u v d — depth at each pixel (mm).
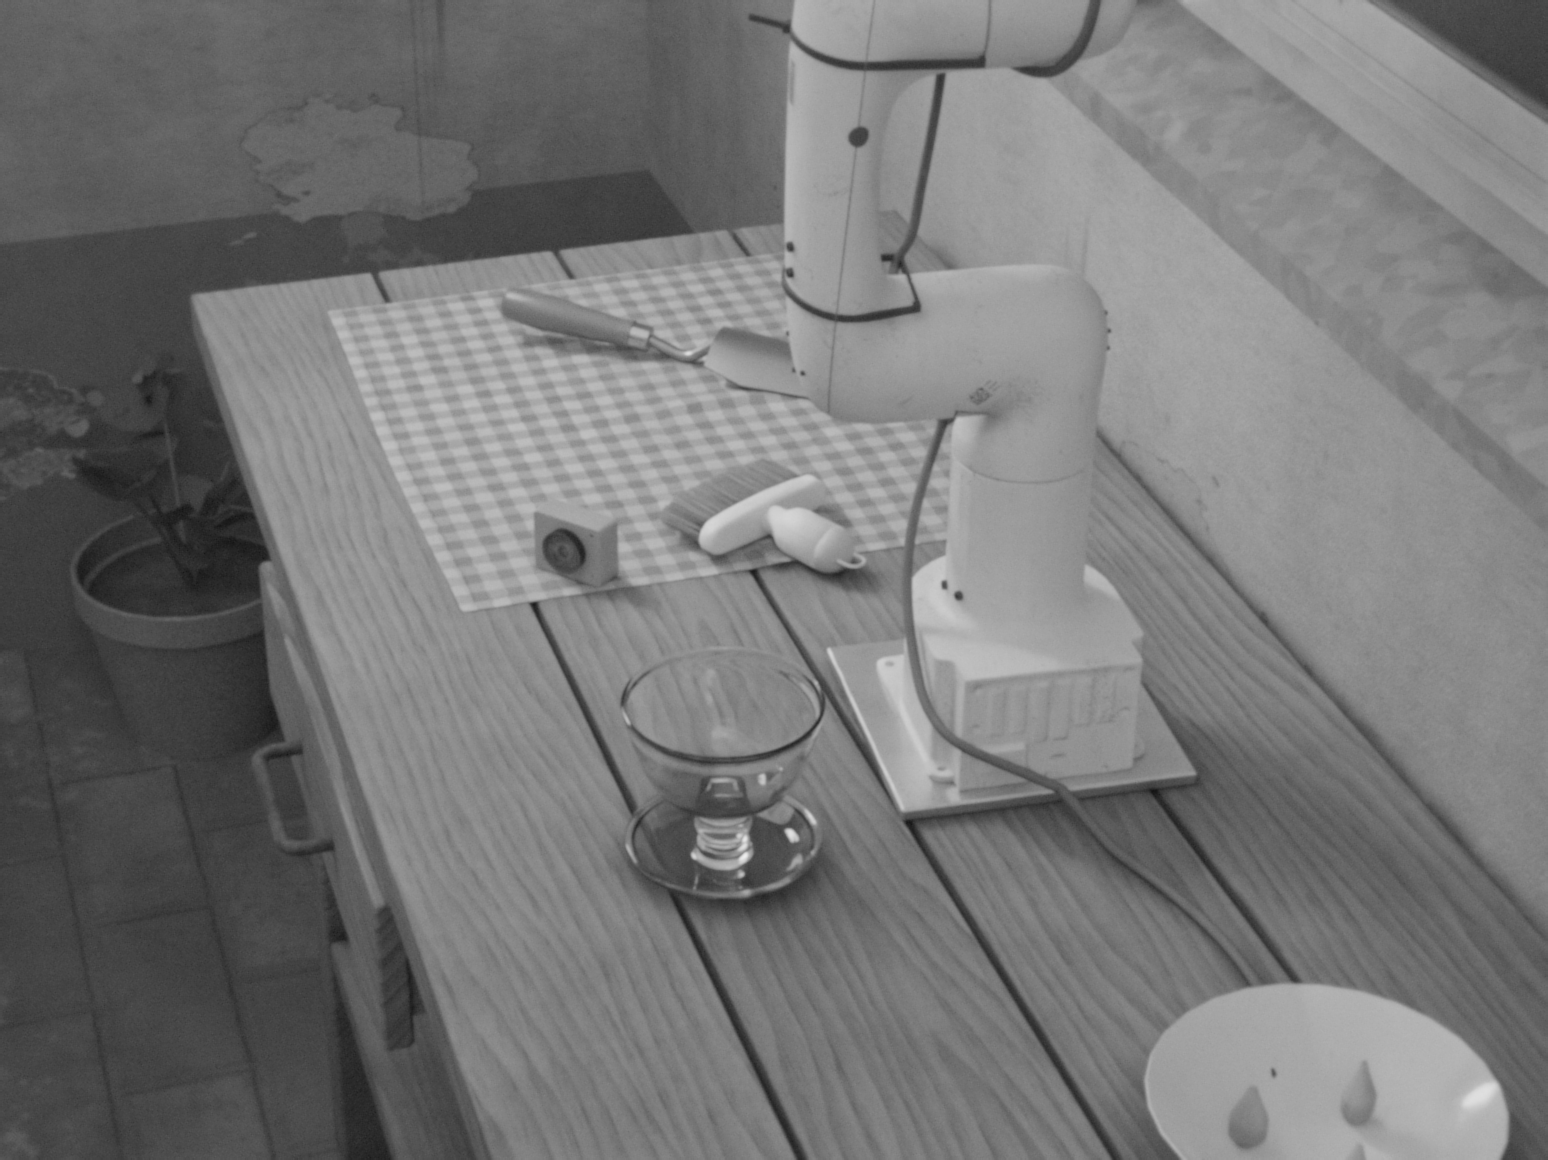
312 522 1907
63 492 3217
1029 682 1606
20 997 2762
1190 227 1905
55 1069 2673
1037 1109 1417
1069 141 2078
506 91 3143
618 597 1829
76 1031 2720
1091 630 1641
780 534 1859
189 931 2853
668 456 1988
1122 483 1965
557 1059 1445
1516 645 1585
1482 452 1521
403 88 3105
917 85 2364
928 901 1560
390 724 1702
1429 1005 1490
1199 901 1563
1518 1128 1409
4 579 3247
